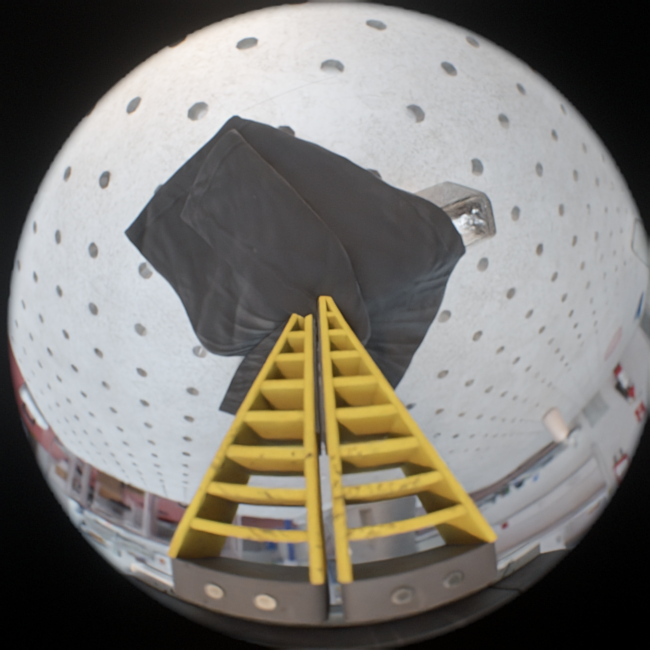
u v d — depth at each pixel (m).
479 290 0.170
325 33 0.054
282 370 0.077
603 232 0.144
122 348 0.150
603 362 0.414
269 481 0.330
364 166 0.111
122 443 0.240
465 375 0.232
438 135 0.100
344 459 0.054
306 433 0.056
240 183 0.086
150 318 0.141
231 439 0.053
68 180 0.061
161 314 0.141
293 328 0.087
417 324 0.159
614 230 0.142
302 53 0.064
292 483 0.344
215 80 0.065
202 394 0.192
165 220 0.106
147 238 0.107
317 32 0.053
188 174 0.095
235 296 0.117
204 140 0.087
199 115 0.084
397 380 0.198
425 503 0.056
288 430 0.063
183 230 0.112
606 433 0.942
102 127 0.053
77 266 0.102
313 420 0.059
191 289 0.125
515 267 0.161
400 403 0.062
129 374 0.167
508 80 0.064
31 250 0.068
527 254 0.155
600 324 0.262
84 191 0.074
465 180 0.118
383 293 0.110
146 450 0.252
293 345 0.085
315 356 0.076
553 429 0.396
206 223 0.095
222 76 0.064
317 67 0.071
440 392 0.241
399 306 0.136
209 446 0.247
